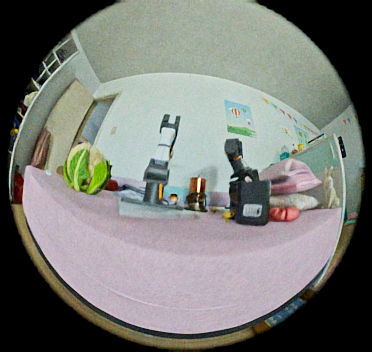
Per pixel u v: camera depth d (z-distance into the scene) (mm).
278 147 1258
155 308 72
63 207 112
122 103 1378
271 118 1389
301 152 549
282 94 1379
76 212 121
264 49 688
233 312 65
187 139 1231
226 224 258
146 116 1305
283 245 105
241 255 106
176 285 91
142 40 841
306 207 303
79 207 138
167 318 63
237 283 90
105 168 336
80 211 129
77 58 527
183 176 1132
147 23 515
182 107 1347
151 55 1182
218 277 95
